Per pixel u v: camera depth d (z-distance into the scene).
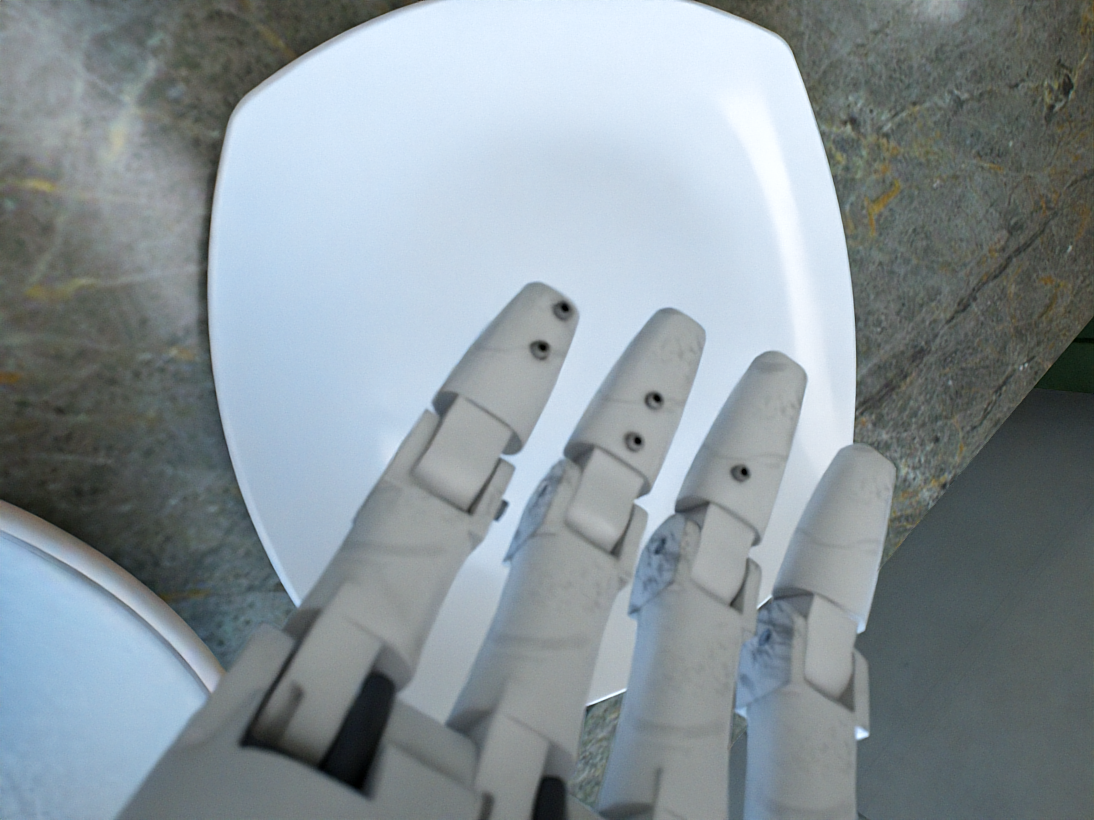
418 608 0.079
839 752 0.098
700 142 0.249
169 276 0.192
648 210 0.245
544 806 0.071
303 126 0.185
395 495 0.087
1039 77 0.338
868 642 0.750
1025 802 0.570
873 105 0.295
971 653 0.684
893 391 0.322
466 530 0.089
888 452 0.325
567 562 0.093
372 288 0.208
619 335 0.245
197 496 0.202
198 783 0.053
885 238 0.308
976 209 0.331
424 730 0.070
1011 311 0.351
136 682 0.168
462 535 0.088
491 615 0.236
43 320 0.181
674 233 0.251
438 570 0.083
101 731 0.175
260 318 0.188
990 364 0.349
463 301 0.220
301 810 0.052
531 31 0.211
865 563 0.116
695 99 0.243
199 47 0.189
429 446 0.093
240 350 0.185
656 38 0.229
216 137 0.193
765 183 0.260
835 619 0.112
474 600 0.233
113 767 0.178
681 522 0.111
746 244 0.265
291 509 0.197
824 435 0.282
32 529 0.148
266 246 0.186
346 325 0.206
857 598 0.113
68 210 0.181
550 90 0.223
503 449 0.098
